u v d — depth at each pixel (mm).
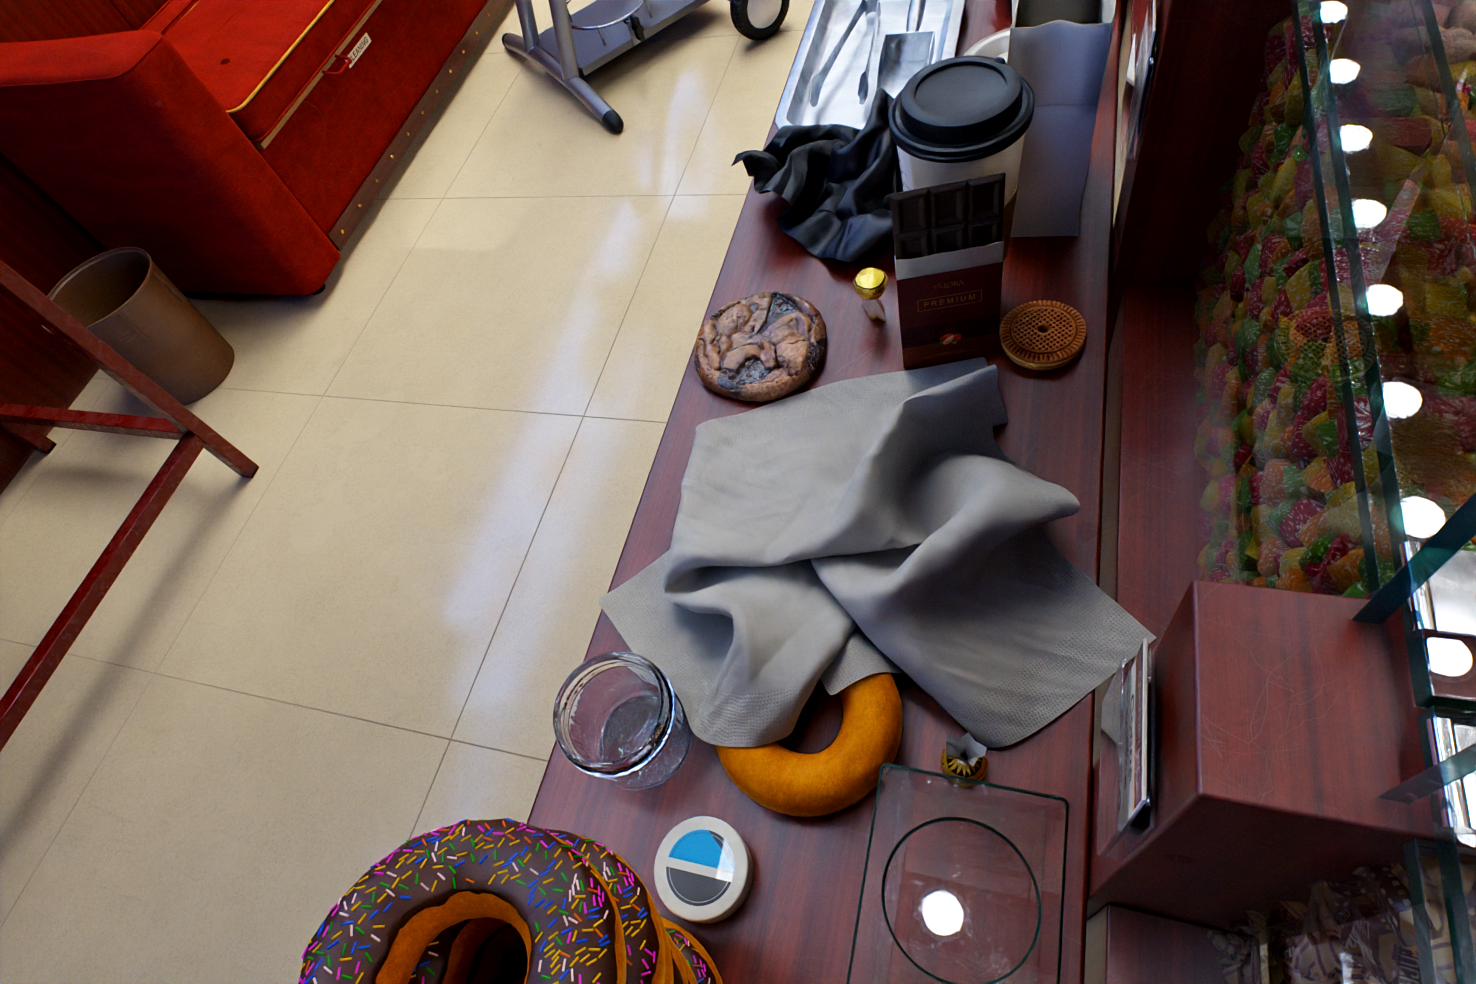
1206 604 248
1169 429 527
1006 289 616
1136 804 268
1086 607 476
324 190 1934
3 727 1306
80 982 1211
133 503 1728
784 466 558
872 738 434
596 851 319
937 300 542
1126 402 544
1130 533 496
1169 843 273
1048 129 565
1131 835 310
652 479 593
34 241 1850
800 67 793
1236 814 228
